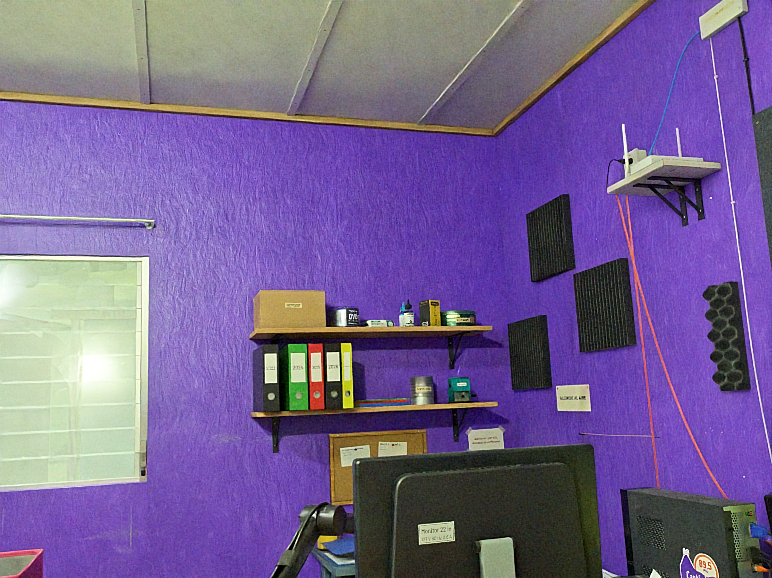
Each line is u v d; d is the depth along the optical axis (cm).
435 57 270.8
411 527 130.1
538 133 306.9
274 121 316.1
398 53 266.5
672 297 224.8
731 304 197.5
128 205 292.0
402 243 324.0
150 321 286.9
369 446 302.7
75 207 286.0
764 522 189.8
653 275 233.7
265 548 285.1
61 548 264.5
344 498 296.0
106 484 273.7
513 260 328.6
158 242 293.0
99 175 290.7
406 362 315.1
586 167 271.5
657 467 231.3
